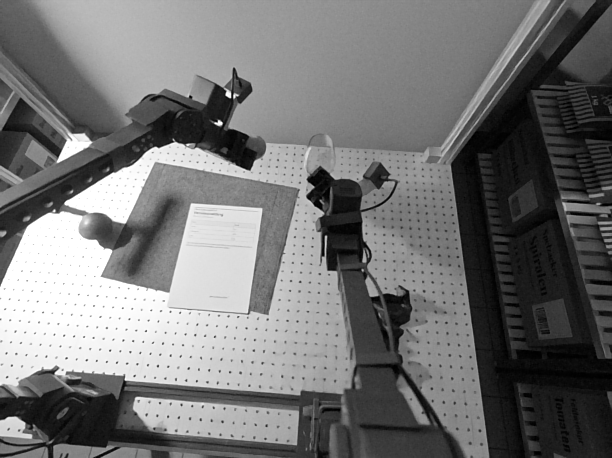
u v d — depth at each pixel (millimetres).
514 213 1526
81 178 433
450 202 938
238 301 817
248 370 758
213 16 652
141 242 884
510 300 1470
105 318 806
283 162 994
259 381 749
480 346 1539
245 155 695
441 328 796
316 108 868
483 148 1766
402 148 998
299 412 700
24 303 821
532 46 618
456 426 712
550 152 1246
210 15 651
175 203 932
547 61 1285
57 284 841
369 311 375
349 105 849
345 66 738
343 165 990
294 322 802
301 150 1013
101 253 875
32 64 802
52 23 694
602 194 1129
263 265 857
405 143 974
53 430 571
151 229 899
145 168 986
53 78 840
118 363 764
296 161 996
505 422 1413
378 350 312
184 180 964
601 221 1099
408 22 634
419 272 853
